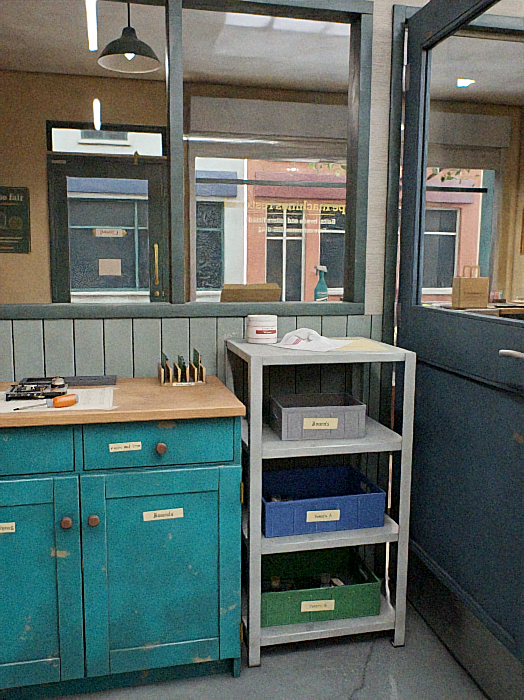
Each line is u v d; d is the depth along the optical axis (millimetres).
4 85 5748
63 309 2177
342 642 2151
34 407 1776
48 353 2194
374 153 2360
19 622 1774
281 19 4495
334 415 2050
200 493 1842
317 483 2372
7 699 1842
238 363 2350
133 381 2171
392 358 1988
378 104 2338
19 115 5808
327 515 2068
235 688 1915
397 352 1991
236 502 1865
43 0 4196
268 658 2061
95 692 1893
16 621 1771
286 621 2087
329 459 2483
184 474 1818
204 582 1882
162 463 1818
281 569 2381
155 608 1858
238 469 1852
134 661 1859
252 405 1901
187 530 1848
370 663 2039
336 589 2103
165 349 2282
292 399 2223
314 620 2107
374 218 2393
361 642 2151
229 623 1911
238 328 2332
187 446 1827
